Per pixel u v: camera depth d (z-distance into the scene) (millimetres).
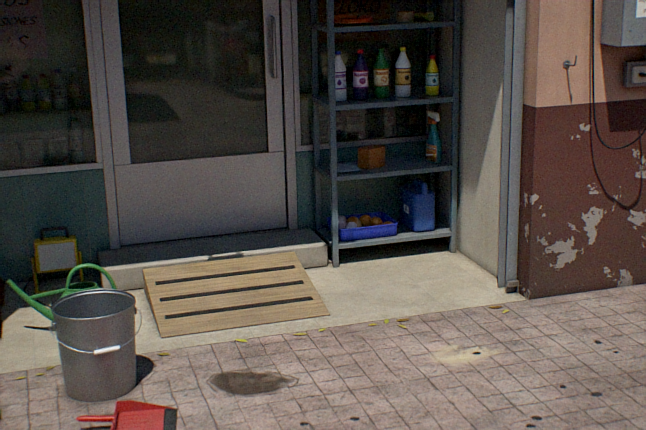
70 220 4846
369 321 4251
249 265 4706
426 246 5259
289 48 4946
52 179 4768
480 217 4860
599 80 4269
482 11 4609
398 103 4827
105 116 4764
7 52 4560
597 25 4195
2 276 4820
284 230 5198
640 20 4063
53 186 4778
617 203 4465
